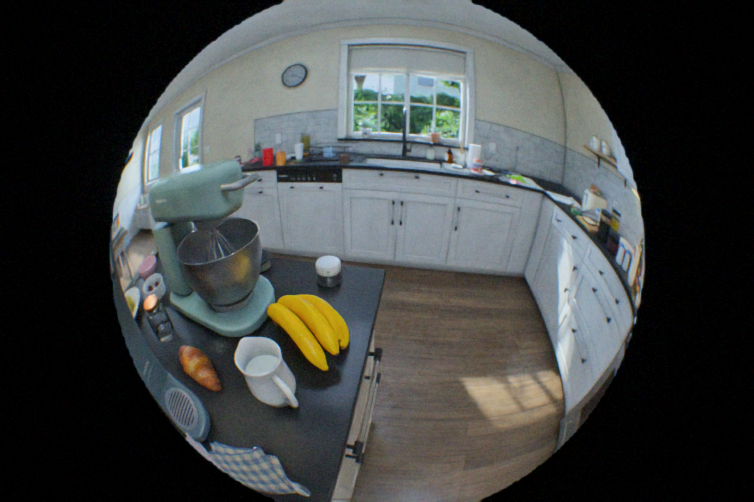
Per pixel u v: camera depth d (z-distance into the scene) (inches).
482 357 59.48
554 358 54.45
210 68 74.83
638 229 28.38
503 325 69.19
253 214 91.61
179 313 19.74
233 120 95.37
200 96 85.98
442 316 73.80
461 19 49.94
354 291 25.33
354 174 79.19
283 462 9.76
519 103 75.94
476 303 78.53
